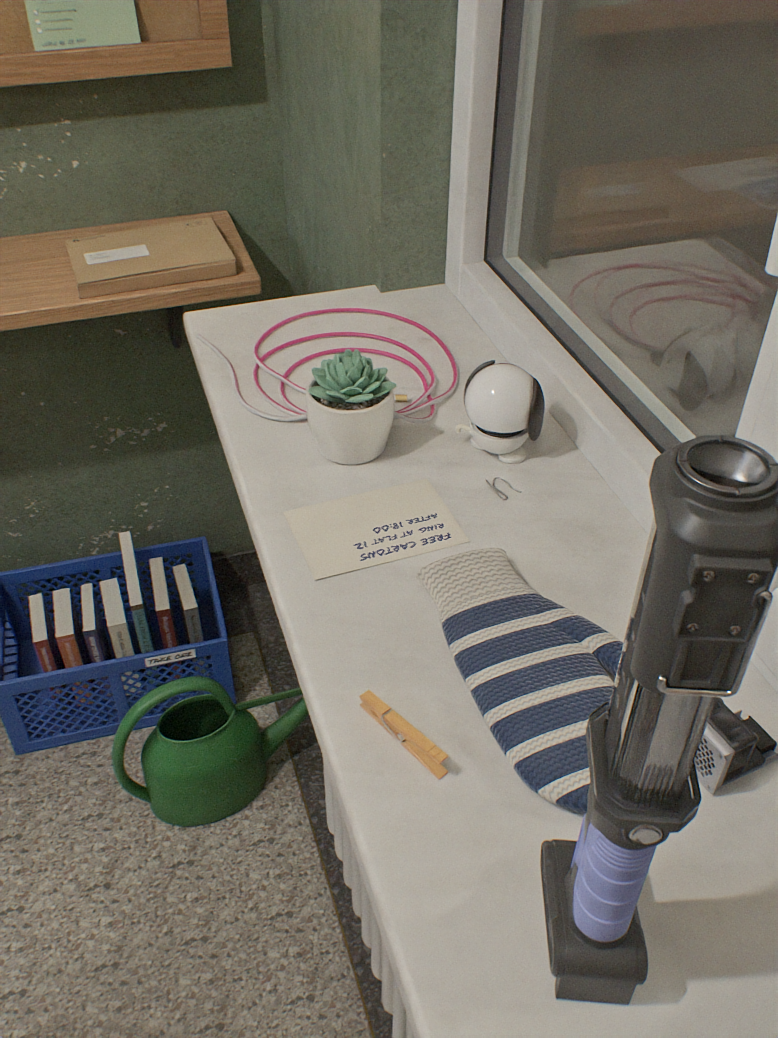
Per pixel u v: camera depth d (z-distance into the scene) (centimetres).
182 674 178.4
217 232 148.3
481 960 54.7
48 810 170.9
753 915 56.7
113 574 202.6
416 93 104.3
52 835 167.1
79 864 162.8
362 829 61.2
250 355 106.8
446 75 104.1
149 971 148.9
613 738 42.5
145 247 144.0
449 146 109.2
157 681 177.8
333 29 115.5
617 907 48.1
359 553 81.1
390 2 97.7
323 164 133.1
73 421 177.3
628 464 83.8
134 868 162.2
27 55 132.3
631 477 83.7
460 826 61.4
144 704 152.9
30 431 175.9
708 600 32.6
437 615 75.8
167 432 184.9
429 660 72.2
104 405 177.2
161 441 185.7
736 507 31.7
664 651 35.2
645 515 82.7
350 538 82.6
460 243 111.9
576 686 67.4
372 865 59.3
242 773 165.4
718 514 31.9
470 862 59.4
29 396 171.6
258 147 156.4
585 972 50.7
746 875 58.7
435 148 108.8
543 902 56.4
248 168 158.1
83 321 165.9
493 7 96.0
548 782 61.8
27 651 199.0
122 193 154.5
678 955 54.9
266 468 90.7
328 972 148.7
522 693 67.0
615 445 85.4
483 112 102.5
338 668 71.6
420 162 109.3
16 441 176.3
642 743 39.4
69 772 177.1
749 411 66.0
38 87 141.4
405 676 71.0
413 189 111.1
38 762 178.8
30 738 178.3
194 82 147.4
